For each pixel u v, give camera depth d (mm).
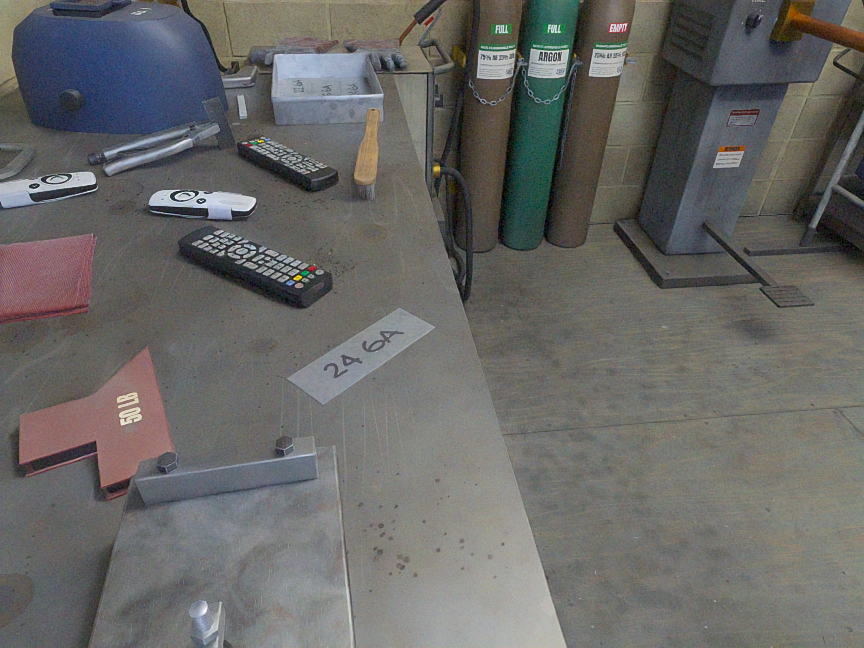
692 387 1884
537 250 2546
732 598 1341
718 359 1997
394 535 424
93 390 534
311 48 1686
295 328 612
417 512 440
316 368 562
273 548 346
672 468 1625
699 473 1614
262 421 508
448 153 2239
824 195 2425
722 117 2102
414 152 1001
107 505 440
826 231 2735
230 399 528
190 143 926
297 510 367
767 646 1262
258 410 518
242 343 590
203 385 542
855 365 1990
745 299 2284
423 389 544
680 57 2136
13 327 602
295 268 665
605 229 2710
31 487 451
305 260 718
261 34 2099
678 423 1759
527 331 2093
